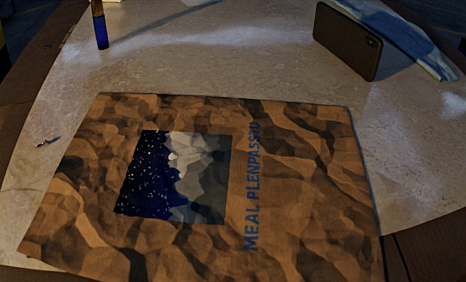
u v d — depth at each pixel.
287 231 0.253
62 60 0.459
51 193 0.273
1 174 0.288
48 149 0.317
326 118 0.356
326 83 0.411
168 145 0.322
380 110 0.373
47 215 0.254
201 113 0.359
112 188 0.281
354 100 0.386
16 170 0.293
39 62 0.462
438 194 0.275
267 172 0.298
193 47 0.475
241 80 0.410
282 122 0.350
